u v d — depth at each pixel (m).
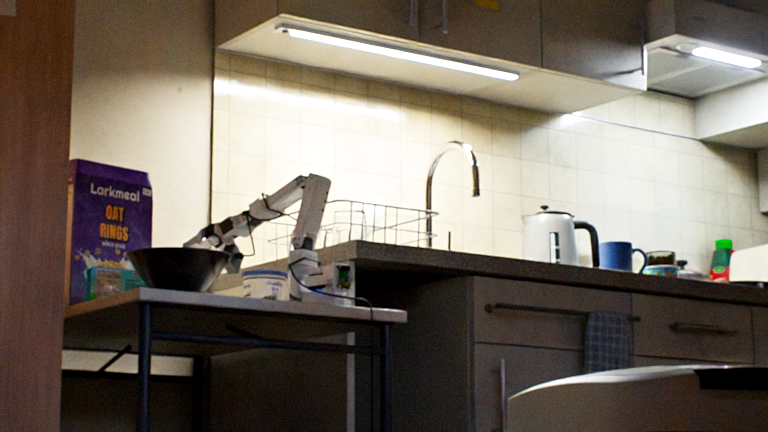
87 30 3.510
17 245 2.675
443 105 4.051
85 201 2.929
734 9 4.137
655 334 3.561
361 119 3.894
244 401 3.390
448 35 3.703
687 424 1.317
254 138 3.706
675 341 3.594
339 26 3.528
